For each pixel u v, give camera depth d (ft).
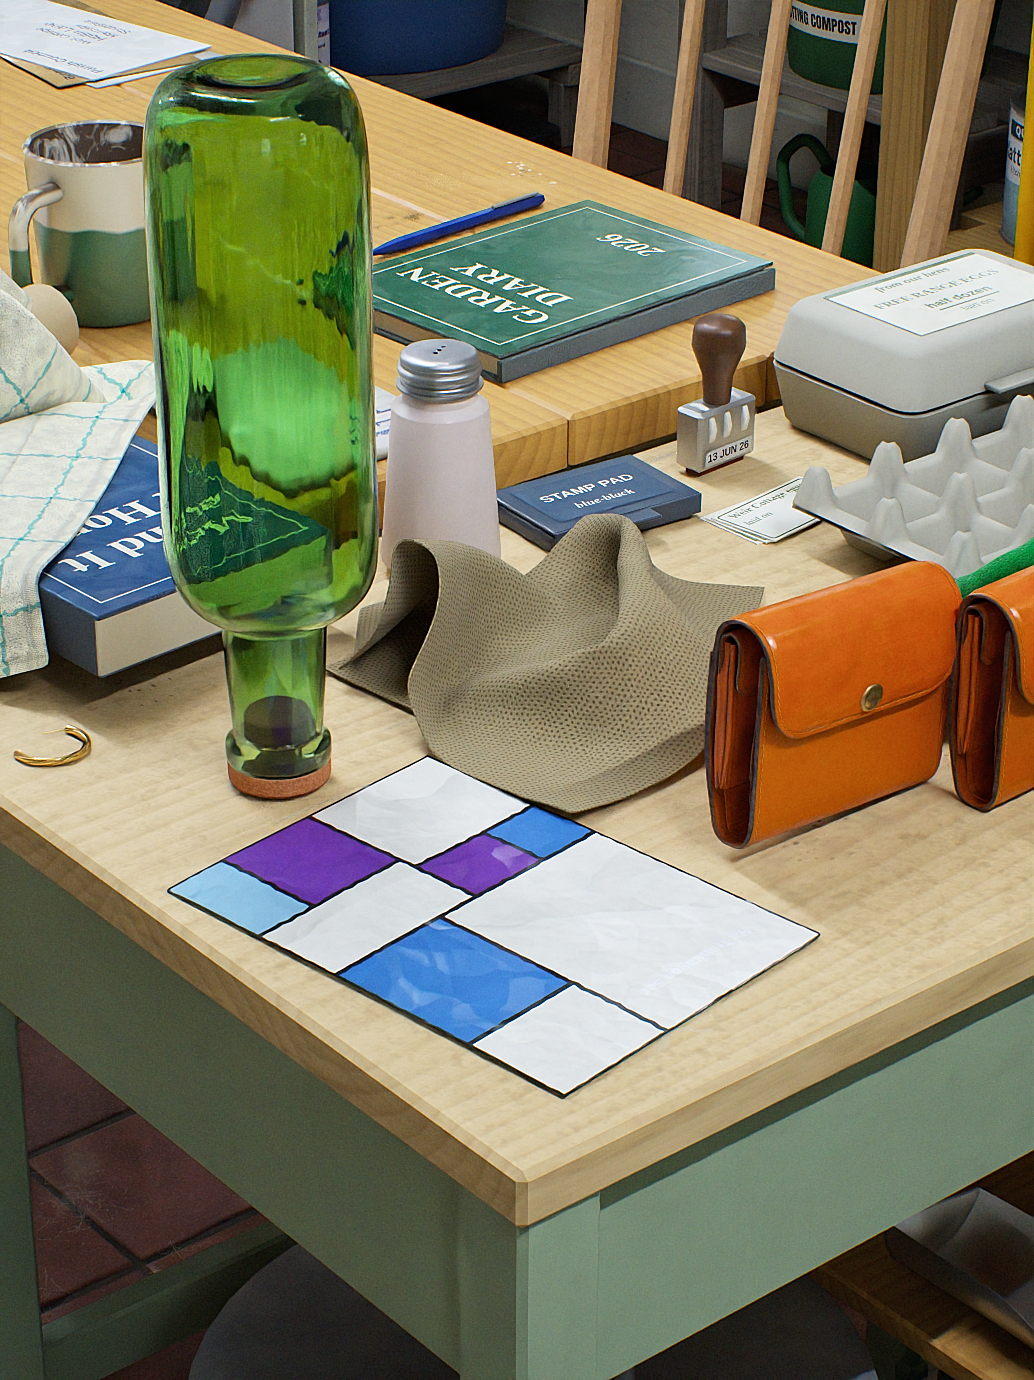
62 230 5.633
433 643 4.509
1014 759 4.269
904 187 11.304
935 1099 4.110
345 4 13.846
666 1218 3.835
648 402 5.478
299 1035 3.868
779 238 6.174
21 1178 4.923
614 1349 3.863
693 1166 3.832
